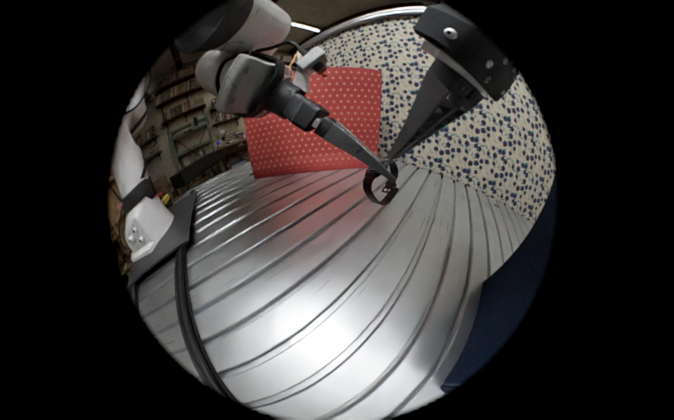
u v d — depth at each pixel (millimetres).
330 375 53
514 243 106
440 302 99
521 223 132
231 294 127
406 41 205
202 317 75
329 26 1221
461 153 300
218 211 267
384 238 196
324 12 781
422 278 132
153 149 919
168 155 1355
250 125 328
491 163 225
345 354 79
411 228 207
